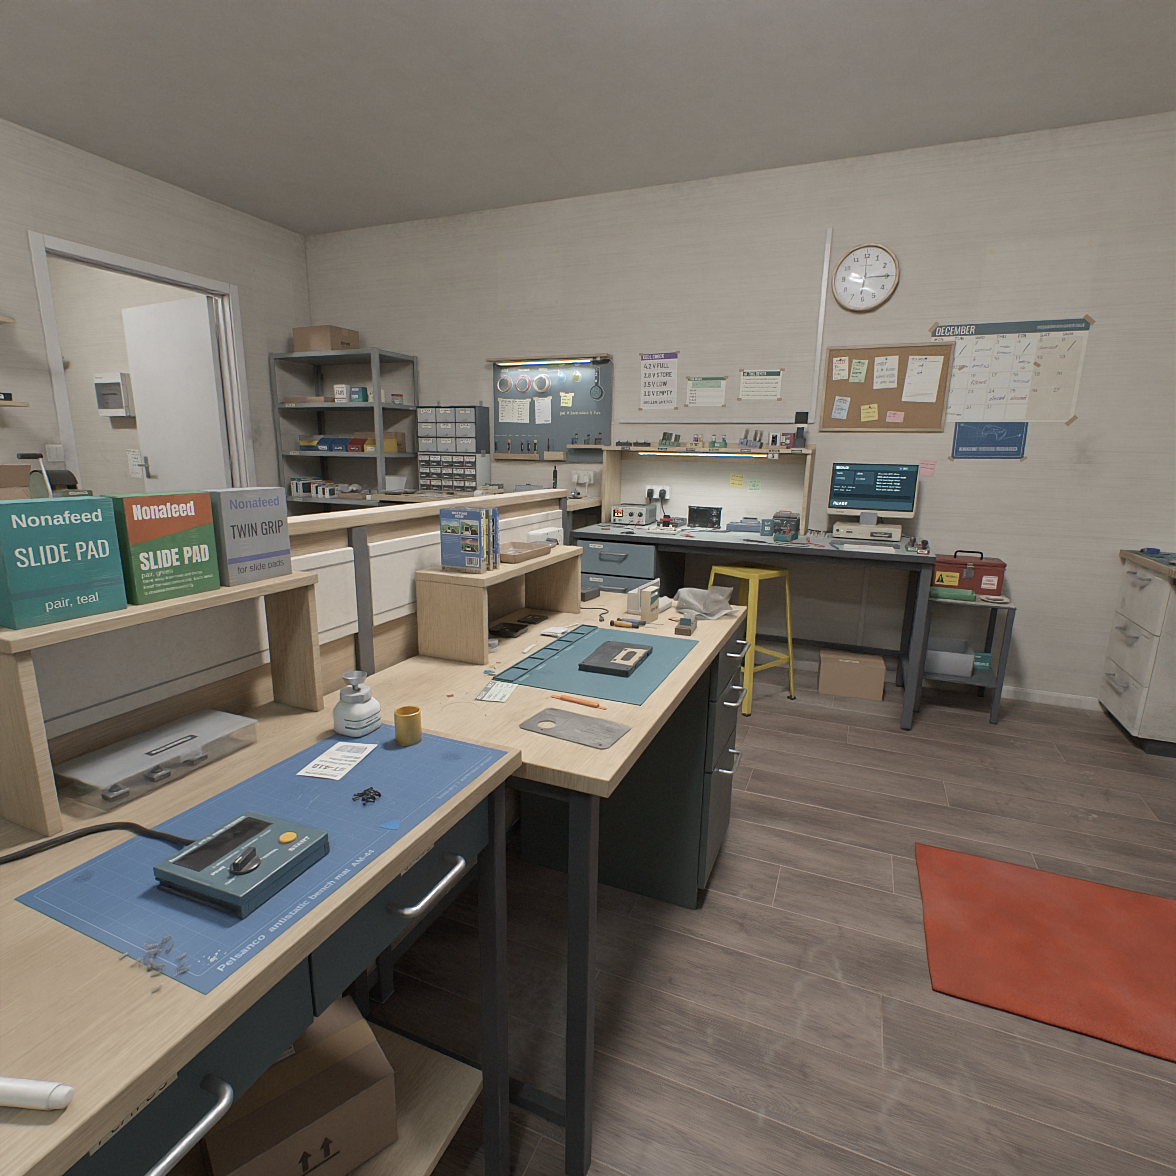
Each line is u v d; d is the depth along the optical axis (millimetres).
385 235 4112
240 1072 535
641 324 3596
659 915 1686
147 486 4592
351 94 2588
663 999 1428
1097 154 2719
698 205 3361
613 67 2374
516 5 2051
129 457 4884
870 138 2874
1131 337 2793
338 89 2554
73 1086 412
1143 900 1761
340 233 4239
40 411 3074
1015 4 2007
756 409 3449
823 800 2259
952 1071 1273
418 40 2237
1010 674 3229
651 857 1726
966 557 3117
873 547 2802
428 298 4082
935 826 2113
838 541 2976
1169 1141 1150
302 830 648
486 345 3990
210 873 581
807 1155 1116
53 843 651
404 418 4330
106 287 4622
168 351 4181
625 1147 1124
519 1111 1182
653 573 3136
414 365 4161
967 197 2918
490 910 911
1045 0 1987
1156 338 2762
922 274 3042
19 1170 364
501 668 1297
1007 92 2492
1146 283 2739
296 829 649
